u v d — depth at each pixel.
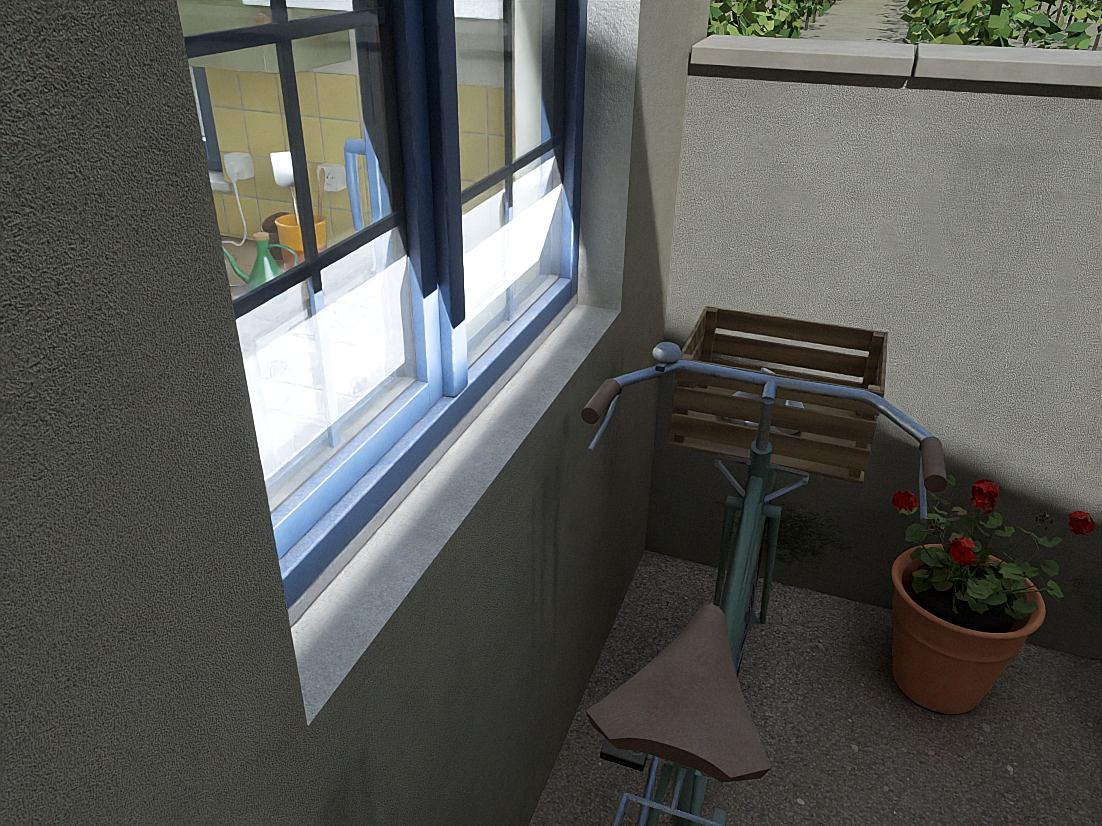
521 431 1.441
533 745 1.870
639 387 2.246
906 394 2.269
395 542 1.180
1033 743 2.184
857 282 2.179
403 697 1.140
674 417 1.812
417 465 1.283
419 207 1.183
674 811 1.160
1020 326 2.093
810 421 1.707
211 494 0.692
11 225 0.486
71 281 0.530
